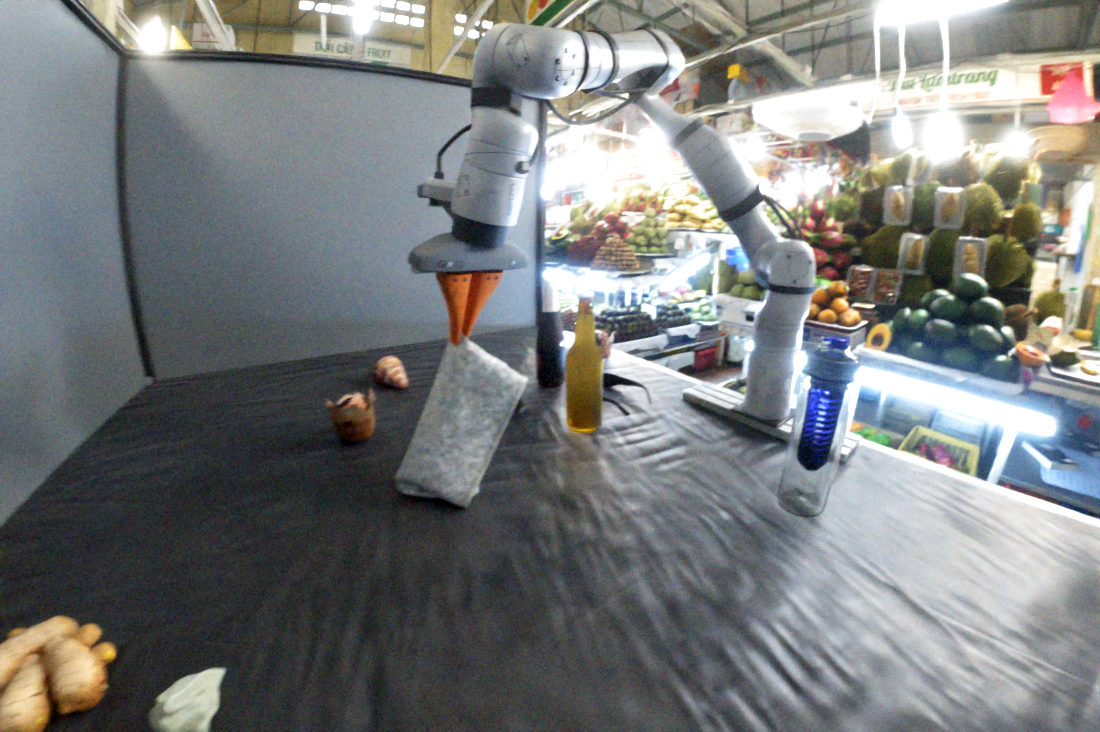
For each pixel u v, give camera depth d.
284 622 0.254
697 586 0.350
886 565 0.348
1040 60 1.534
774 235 0.675
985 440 1.621
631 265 2.691
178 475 0.410
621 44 0.428
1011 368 0.922
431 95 1.065
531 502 0.482
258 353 0.894
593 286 7.651
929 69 2.126
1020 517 0.374
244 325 0.860
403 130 1.040
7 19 0.192
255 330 0.881
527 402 0.796
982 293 1.044
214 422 0.575
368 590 0.313
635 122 6.195
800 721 0.205
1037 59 1.547
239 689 0.183
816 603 0.314
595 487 0.521
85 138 0.440
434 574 0.348
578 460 0.588
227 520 0.356
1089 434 1.102
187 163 0.691
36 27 0.251
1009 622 0.239
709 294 3.517
